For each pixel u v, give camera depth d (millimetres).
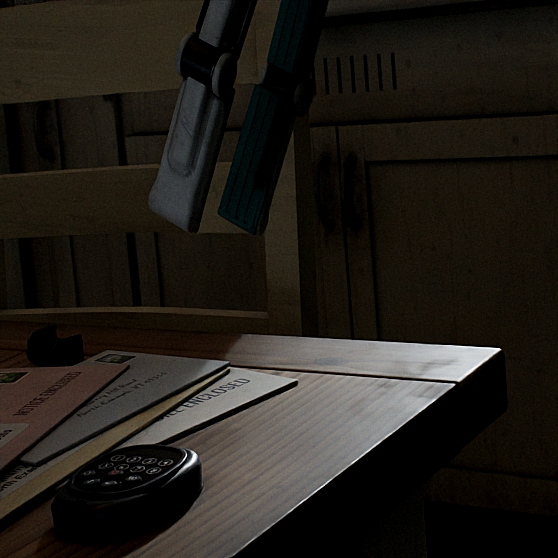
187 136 626
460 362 846
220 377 872
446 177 2448
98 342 1012
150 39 1281
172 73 1273
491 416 847
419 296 2522
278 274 1210
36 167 3051
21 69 1350
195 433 785
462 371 829
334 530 690
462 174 2429
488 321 2448
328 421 774
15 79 1355
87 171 1323
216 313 1263
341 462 709
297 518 661
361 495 713
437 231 2477
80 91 1329
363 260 2569
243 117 2698
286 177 1198
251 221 695
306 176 1213
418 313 2529
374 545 794
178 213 632
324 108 2585
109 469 693
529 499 2451
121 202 1312
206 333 995
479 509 2539
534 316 2394
